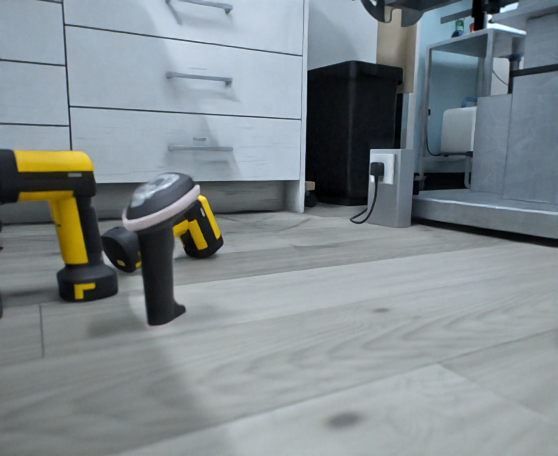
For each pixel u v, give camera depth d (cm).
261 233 116.7
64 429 33.1
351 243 105.0
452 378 41.6
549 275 78.6
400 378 41.4
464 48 244.2
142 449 31.0
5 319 54.6
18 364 43.1
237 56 138.5
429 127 263.5
